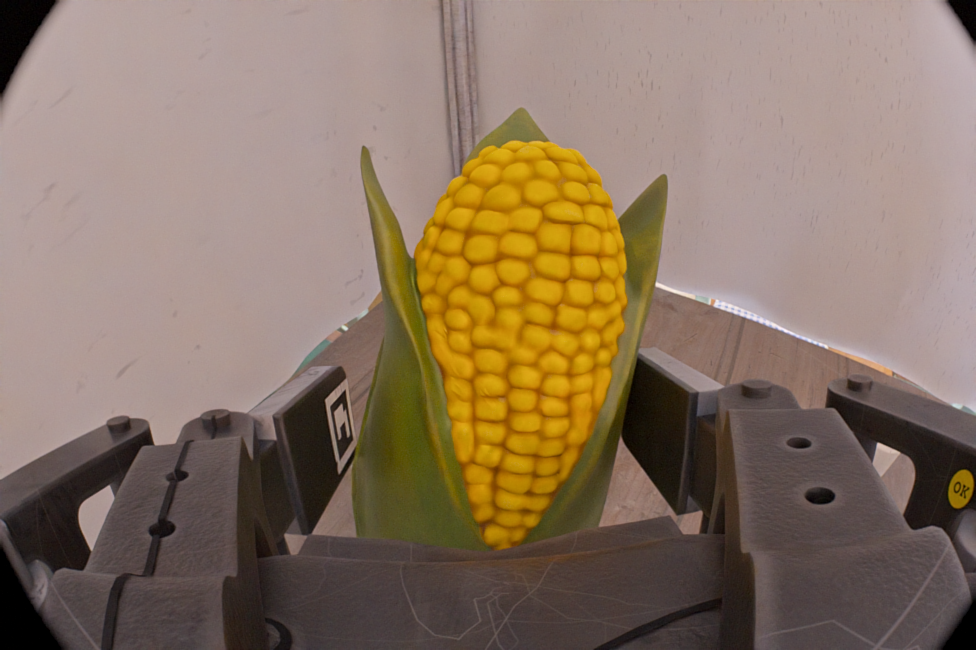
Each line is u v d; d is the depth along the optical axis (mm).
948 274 357
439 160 684
